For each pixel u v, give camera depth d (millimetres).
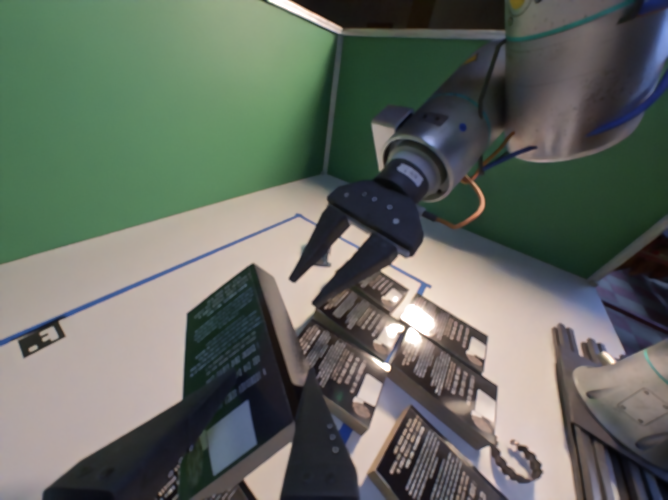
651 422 307
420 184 222
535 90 177
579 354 462
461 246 824
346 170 1199
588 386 380
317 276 590
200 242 638
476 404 341
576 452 333
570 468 325
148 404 321
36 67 403
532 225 791
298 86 882
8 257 485
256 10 643
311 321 425
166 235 642
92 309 427
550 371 453
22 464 256
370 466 299
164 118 594
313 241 238
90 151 512
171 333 412
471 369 391
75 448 274
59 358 352
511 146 232
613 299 1868
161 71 545
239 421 154
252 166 889
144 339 396
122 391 329
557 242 767
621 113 166
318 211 896
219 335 212
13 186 446
